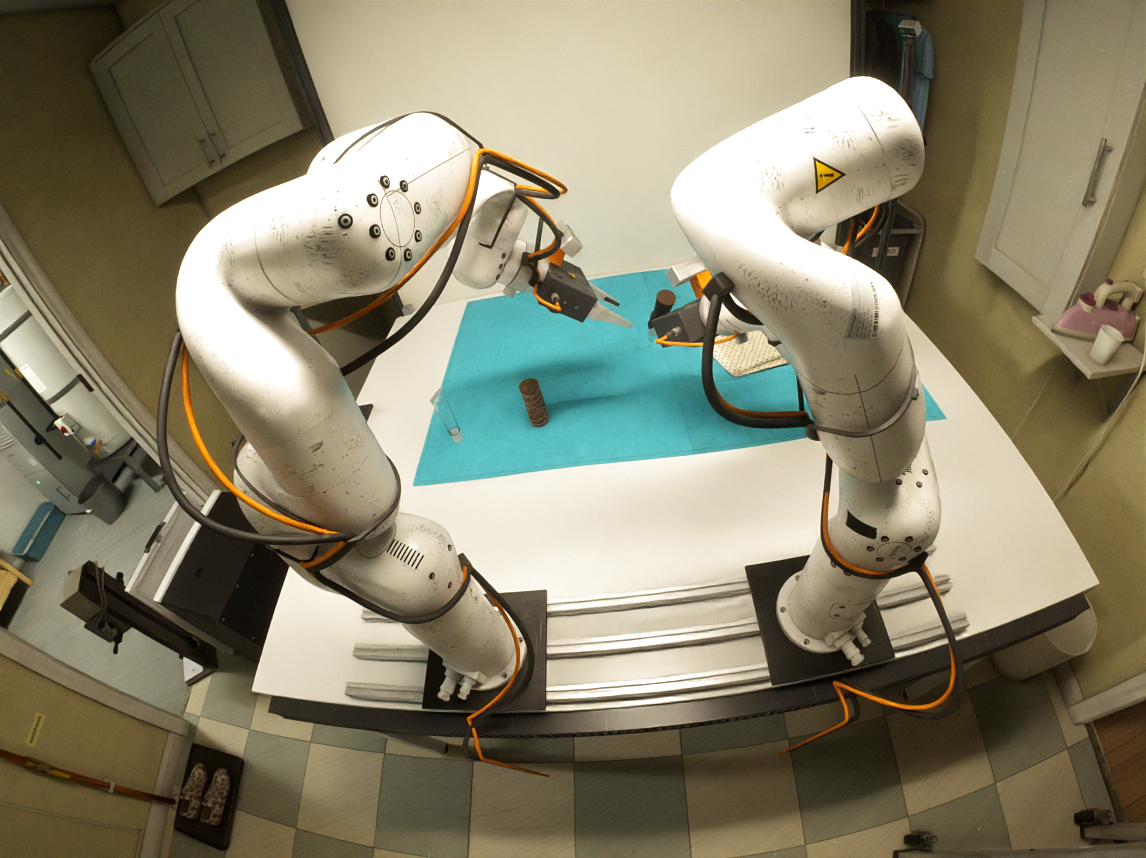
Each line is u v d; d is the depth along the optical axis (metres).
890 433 0.275
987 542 0.577
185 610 1.012
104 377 1.194
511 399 1.025
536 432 0.937
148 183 1.315
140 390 1.371
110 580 1.146
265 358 0.248
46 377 1.651
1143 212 0.522
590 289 0.704
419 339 1.298
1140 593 0.630
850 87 0.204
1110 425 0.747
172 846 0.930
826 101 0.212
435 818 1.052
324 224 0.211
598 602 0.645
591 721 0.547
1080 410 0.854
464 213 0.326
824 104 0.212
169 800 1.025
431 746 1.108
